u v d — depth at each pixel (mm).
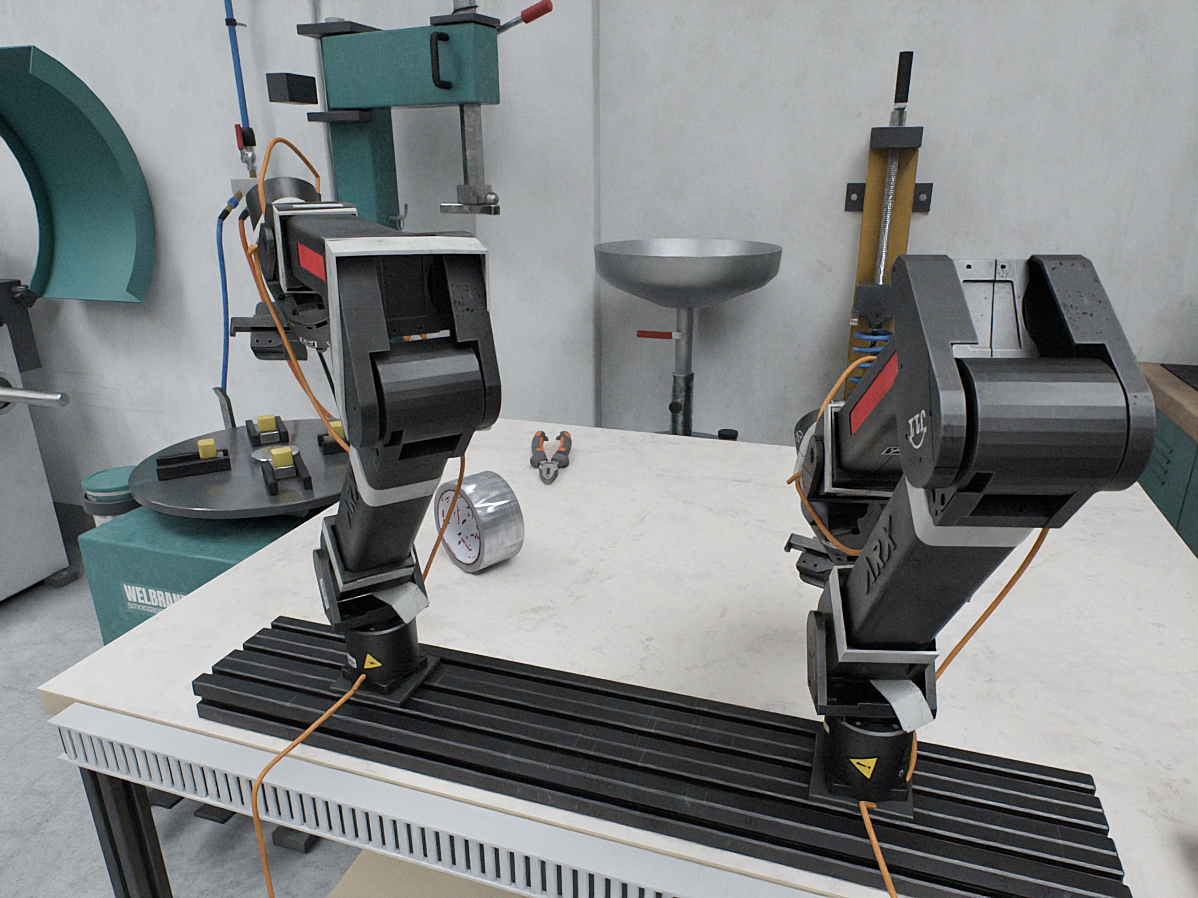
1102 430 325
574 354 2095
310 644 772
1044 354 385
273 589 956
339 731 687
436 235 468
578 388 2124
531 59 1883
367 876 1302
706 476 1291
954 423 331
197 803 1767
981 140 1714
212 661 817
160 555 1546
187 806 1759
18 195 2558
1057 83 1641
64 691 772
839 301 1910
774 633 859
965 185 1751
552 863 588
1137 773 659
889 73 1725
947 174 1755
